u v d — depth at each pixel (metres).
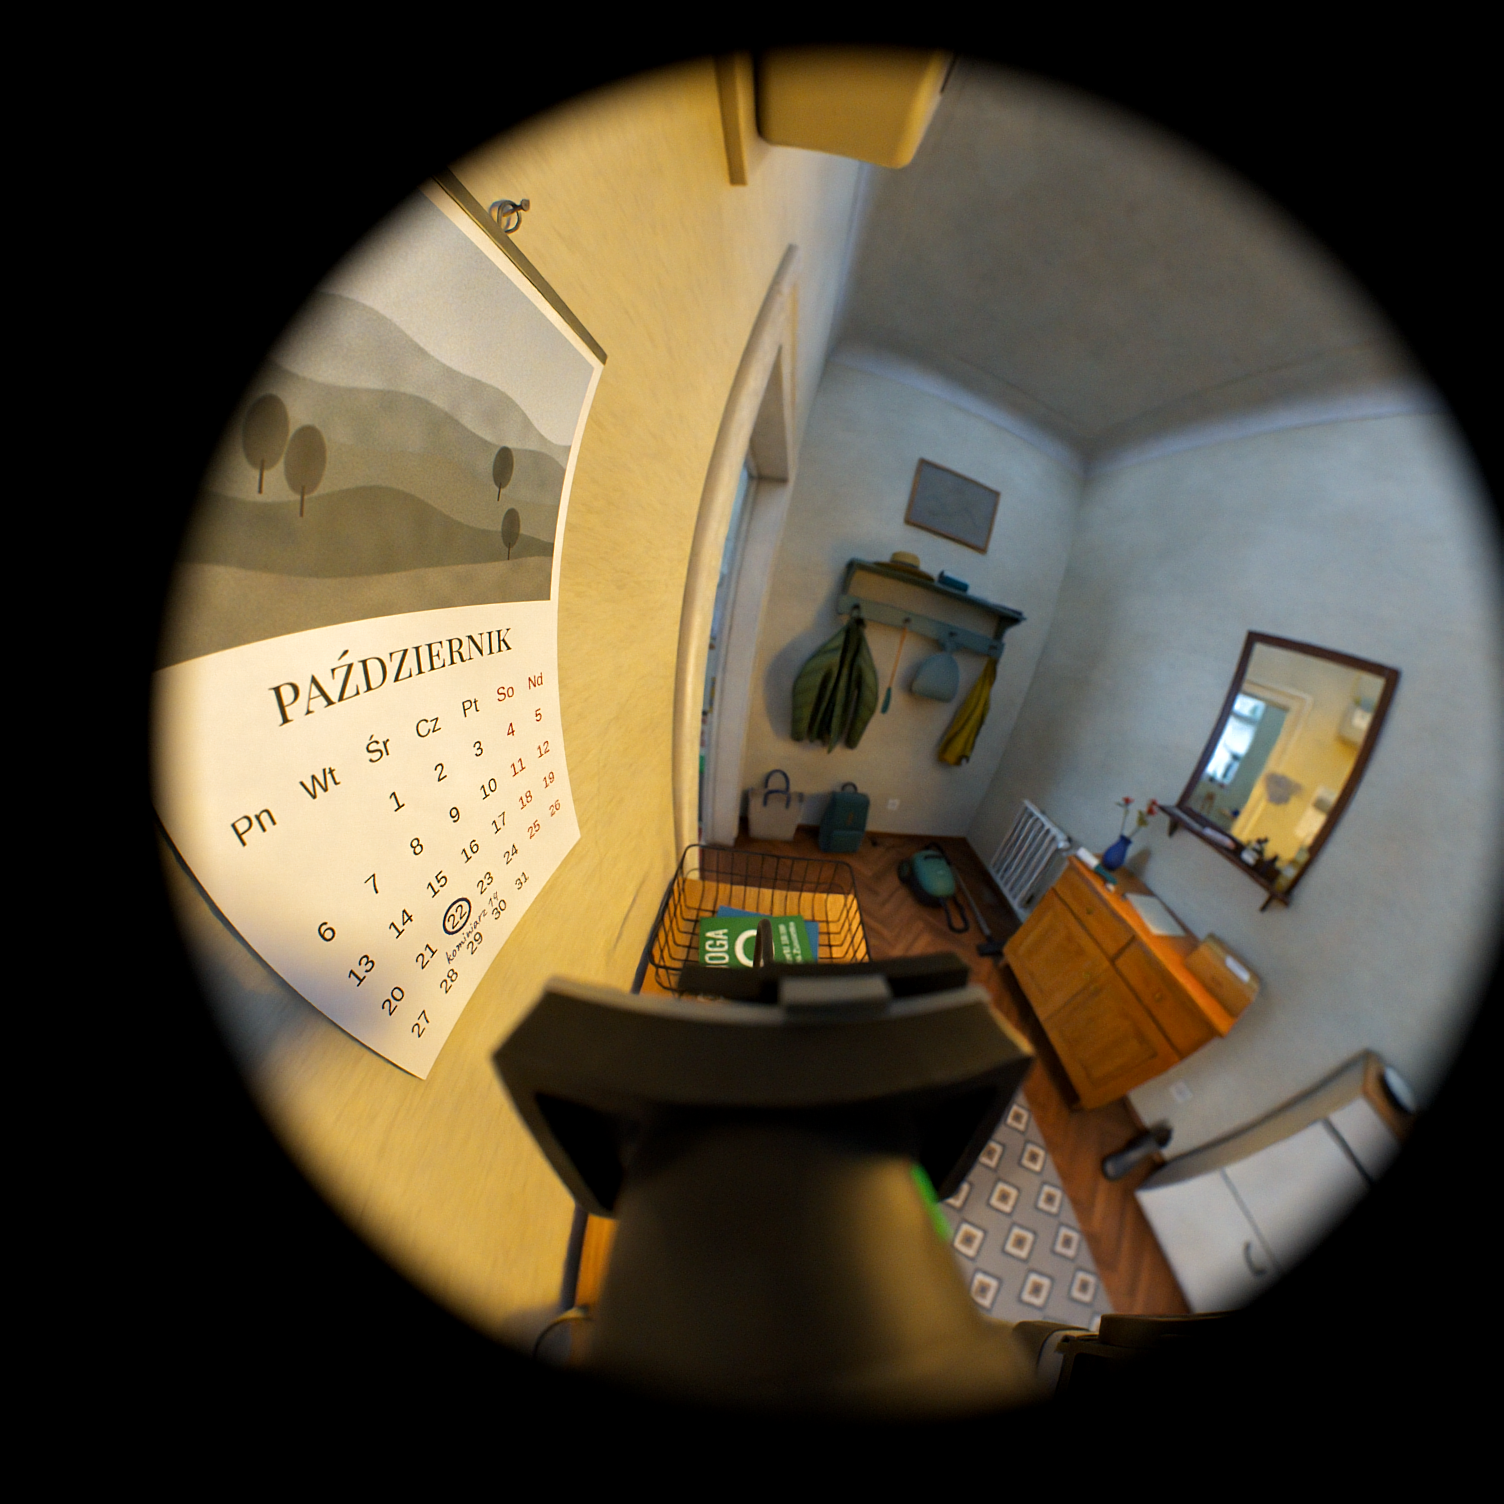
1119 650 1.387
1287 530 0.468
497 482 0.091
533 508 0.125
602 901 0.317
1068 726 1.719
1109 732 1.421
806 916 0.626
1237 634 0.758
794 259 0.227
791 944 0.541
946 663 1.804
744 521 1.244
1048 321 0.631
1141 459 1.079
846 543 1.613
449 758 0.106
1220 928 0.669
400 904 0.066
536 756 0.187
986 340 0.874
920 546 1.662
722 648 1.460
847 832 2.041
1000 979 1.374
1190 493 0.858
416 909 0.075
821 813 2.285
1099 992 0.835
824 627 1.786
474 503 0.083
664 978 0.416
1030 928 1.289
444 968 0.084
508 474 0.095
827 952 0.555
